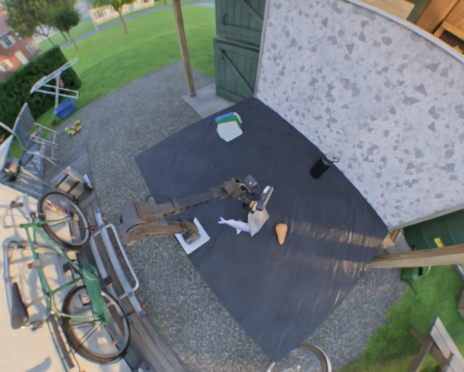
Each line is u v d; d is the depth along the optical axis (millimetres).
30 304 436
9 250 586
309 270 848
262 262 871
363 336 1194
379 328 1208
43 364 388
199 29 4980
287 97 1163
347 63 628
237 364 1150
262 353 1206
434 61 290
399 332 1134
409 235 1226
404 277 1403
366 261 853
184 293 1468
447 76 279
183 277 1538
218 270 848
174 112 2527
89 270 1070
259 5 1106
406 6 1050
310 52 755
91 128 2439
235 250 897
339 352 1144
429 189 564
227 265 861
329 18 518
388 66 465
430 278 1387
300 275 837
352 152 960
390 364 954
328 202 1027
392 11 1258
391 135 654
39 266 632
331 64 708
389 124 633
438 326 783
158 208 450
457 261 435
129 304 1363
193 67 3252
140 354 1123
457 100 287
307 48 750
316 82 873
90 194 1882
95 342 854
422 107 433
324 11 506
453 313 1071
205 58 3486
